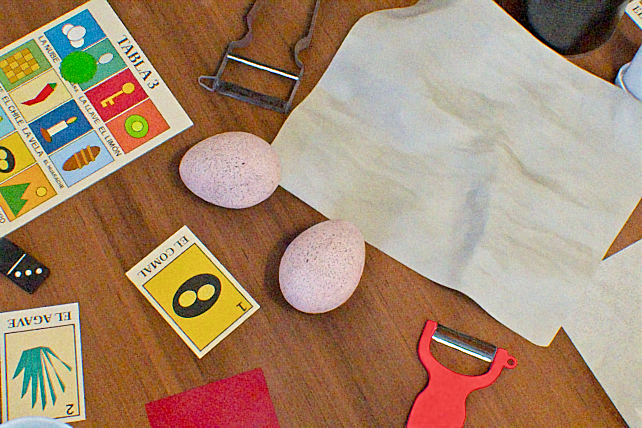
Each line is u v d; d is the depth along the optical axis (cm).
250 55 87.4
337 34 88.2
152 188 82.9
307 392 77.0
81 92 85.8
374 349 78.2
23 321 78.7
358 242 76.8
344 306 79.4
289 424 76.1
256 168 77.6
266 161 78.1
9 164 83.3
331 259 74.6
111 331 78.5
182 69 86.9
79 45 87.4
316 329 78.7
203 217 82.0
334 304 75.7
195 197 82.6
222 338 78.3
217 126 84.9
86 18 88.4
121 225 81.7
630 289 80.0
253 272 80.4
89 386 77.0
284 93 86.1
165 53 87.4
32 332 78.4
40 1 89.2
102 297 79.5
